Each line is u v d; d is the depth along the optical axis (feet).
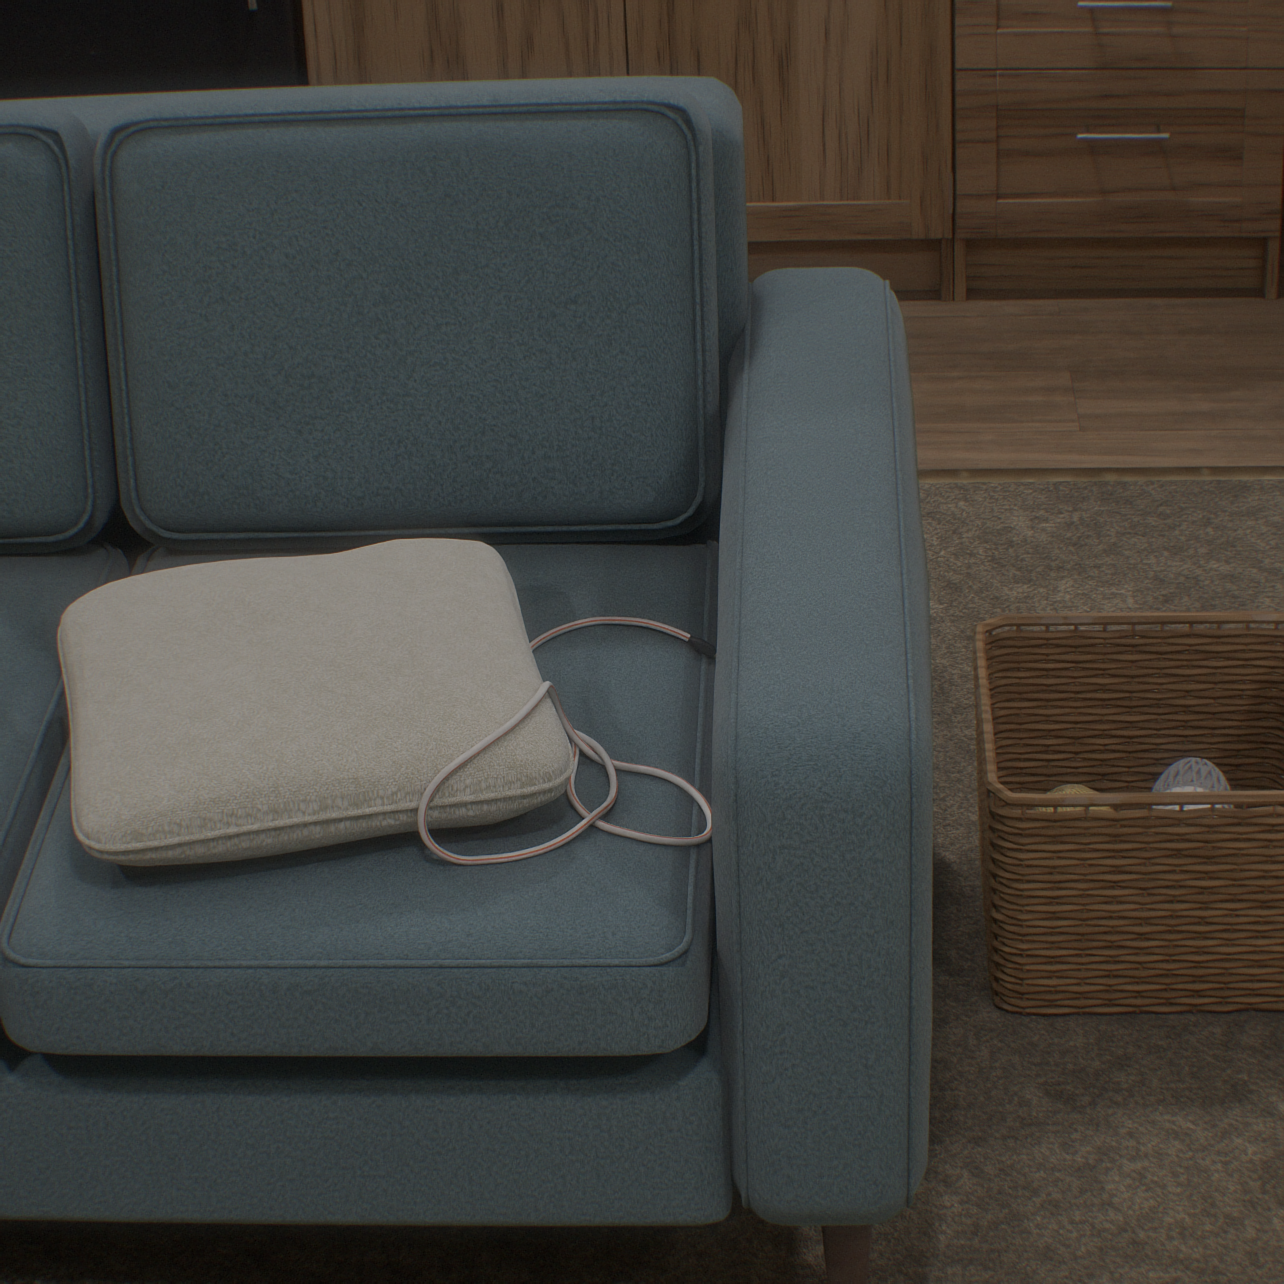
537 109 8.817
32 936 7.734
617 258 8.857
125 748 7.802
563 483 9.112
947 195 13.838
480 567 8.569
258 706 7.885
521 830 7.989
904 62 13.554
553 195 8.796
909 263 14.219
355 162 8.803
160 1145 8.031
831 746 7.307
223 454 9.112
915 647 7.744
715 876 7.605
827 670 7.517
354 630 8.122
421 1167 8.019
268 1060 7.935
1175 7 13.349
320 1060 7.927
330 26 13.577
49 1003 7.694
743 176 9.259
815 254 14.222
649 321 8.942
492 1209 8.079
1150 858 9.205
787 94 13.660
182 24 13.560
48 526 9.294
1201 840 9.149
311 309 8.929
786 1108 7.779
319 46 13.627
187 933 7.694
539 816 8.037
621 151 8.777
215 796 7.683
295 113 8.860
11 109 8.965
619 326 8.937
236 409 9.061
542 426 9.037
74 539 9.347
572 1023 7.635
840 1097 7.752
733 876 7.486
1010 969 9.467
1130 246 14.114
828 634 7.664
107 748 7.831
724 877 7.553
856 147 13.770
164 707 7.911
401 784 7.757
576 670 8.685
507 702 7.902
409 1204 8.085
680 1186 8.007
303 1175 8.055
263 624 8.225
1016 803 9.112
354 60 13.678
